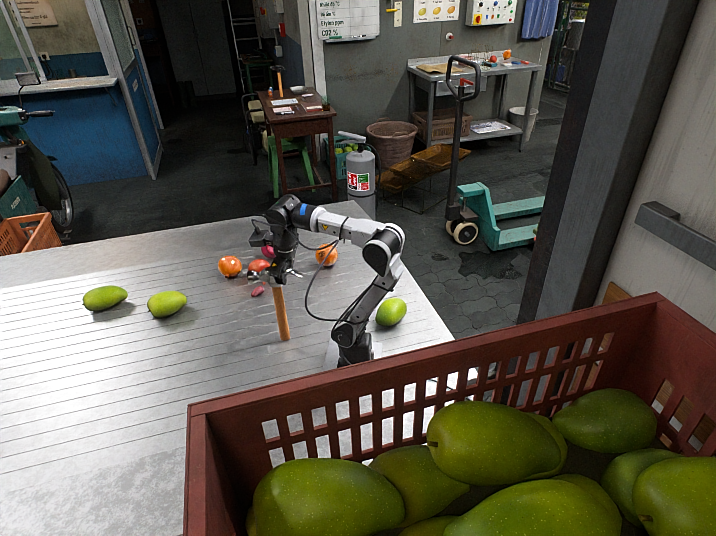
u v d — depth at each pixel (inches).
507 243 119.64
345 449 39.27
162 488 36.89
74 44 198.08
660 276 24.26
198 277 62.24
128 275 63.34
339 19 155.52
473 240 127.39
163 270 64.00
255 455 17.38
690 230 21.10
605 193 24.88
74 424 42.61
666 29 20.12
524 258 118.96
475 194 118.32
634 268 25.84
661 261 24.02
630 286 26.37
